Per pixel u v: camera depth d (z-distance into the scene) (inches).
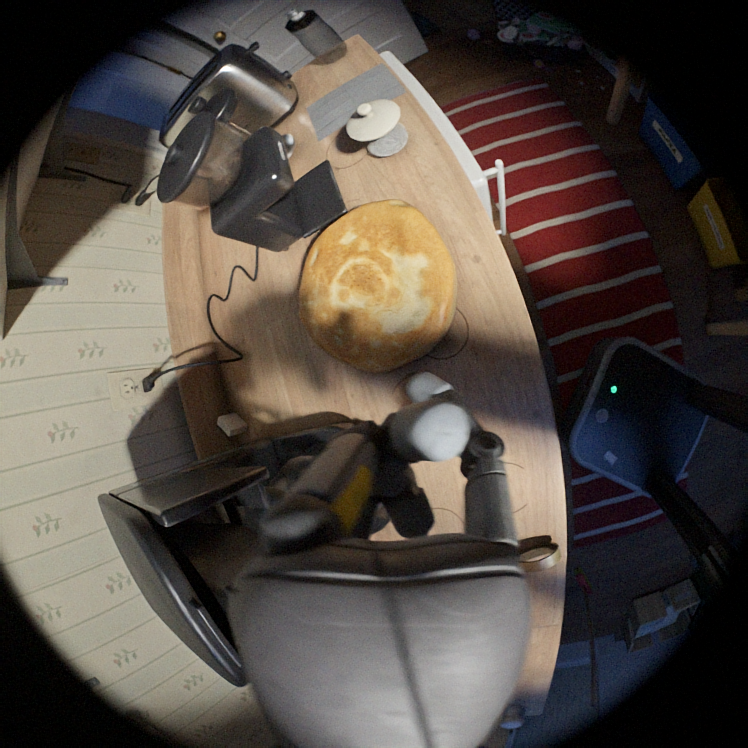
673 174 19.27
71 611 6.46
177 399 19.15
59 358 11.25
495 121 35.60
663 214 24.42
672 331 27.61
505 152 36.49
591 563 36.64
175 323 18.83
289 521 2.02
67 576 7.55
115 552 11.25
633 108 19.62
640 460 25.68
